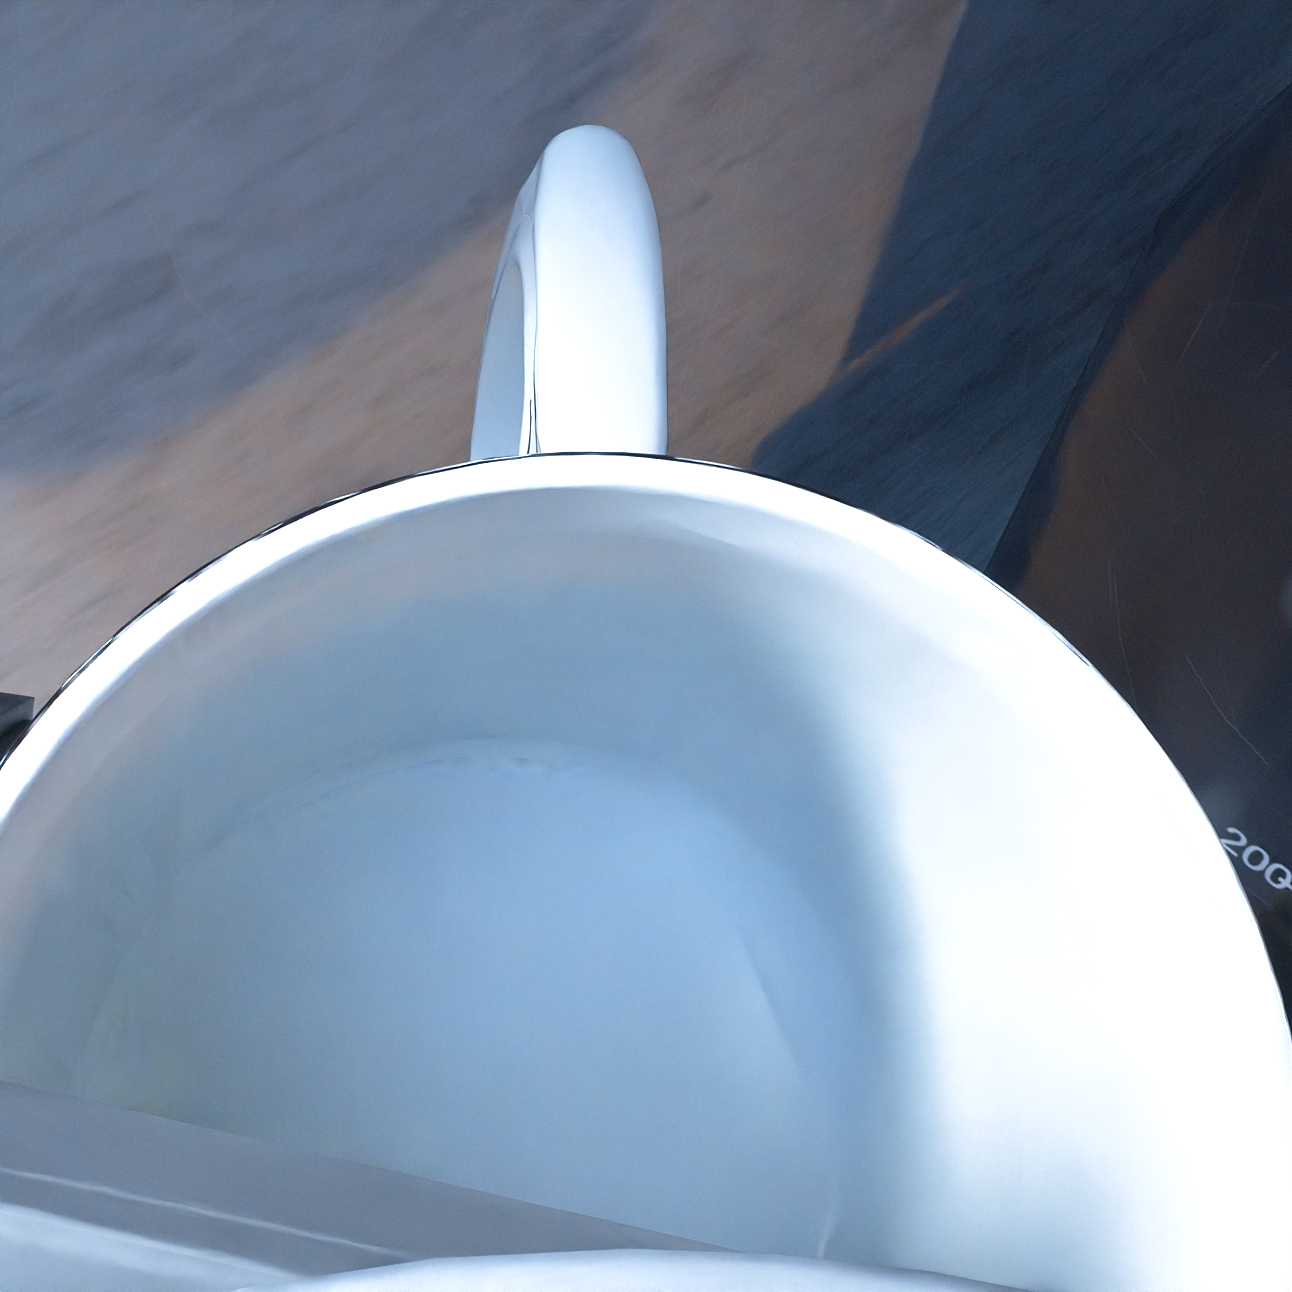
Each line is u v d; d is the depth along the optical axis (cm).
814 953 18.2
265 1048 17.3
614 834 18.2
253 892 17.6
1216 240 24.8
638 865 18.2
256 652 12.2
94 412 21.2
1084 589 26.9
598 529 12.1
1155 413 24.9
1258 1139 11.6
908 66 30.5
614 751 17.9
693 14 24.8
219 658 11.6
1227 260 24.5
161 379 21.7
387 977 17.6
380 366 24.9
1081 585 27.0
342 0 19.7
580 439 12.3
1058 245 41.8
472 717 17.2
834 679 13.8
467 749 18.0
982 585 11.9
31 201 18.4
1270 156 24.6
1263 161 24.7
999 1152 15.2
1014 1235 14.7
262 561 11.2
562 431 12.4
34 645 23.3
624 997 17.9
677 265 29.2
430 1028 17.6
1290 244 23.3
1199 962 11.9
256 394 23.3
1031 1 32.3
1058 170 38.7
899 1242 16.9
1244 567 23.5
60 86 17.7
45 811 11.0
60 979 14.0
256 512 25.0
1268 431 23.2
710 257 29.8
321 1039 17.4
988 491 51.2
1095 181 40.8
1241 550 23.6
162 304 20.8
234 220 20.8
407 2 20.5
